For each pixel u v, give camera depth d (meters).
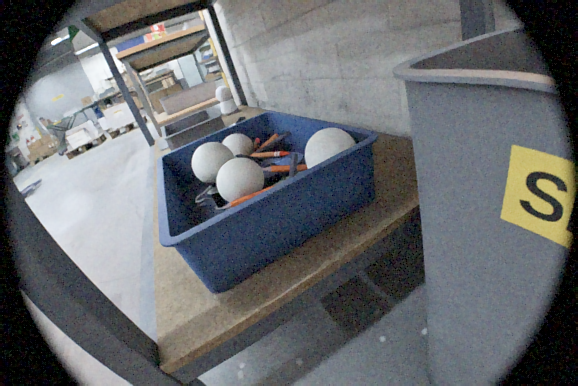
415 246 0.566
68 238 1.156
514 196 0.112
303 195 0.325
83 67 8.459
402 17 0.497
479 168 0.123
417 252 0.550
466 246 0.157
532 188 0.102
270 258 0.339
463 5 0.317
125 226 1.079
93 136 4.344
